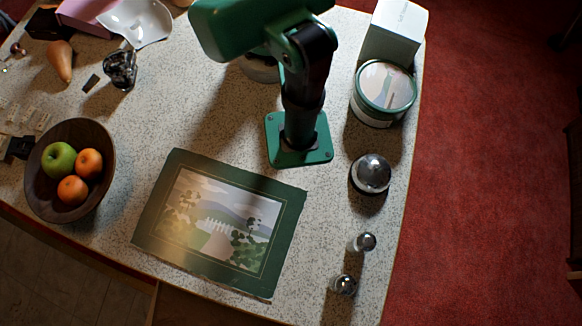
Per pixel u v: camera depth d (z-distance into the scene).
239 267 0.546
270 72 0.655
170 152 0.623
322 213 0.592
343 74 0.712
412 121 0.673
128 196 0.589
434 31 1.758
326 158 0.306
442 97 1.578
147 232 0.561
